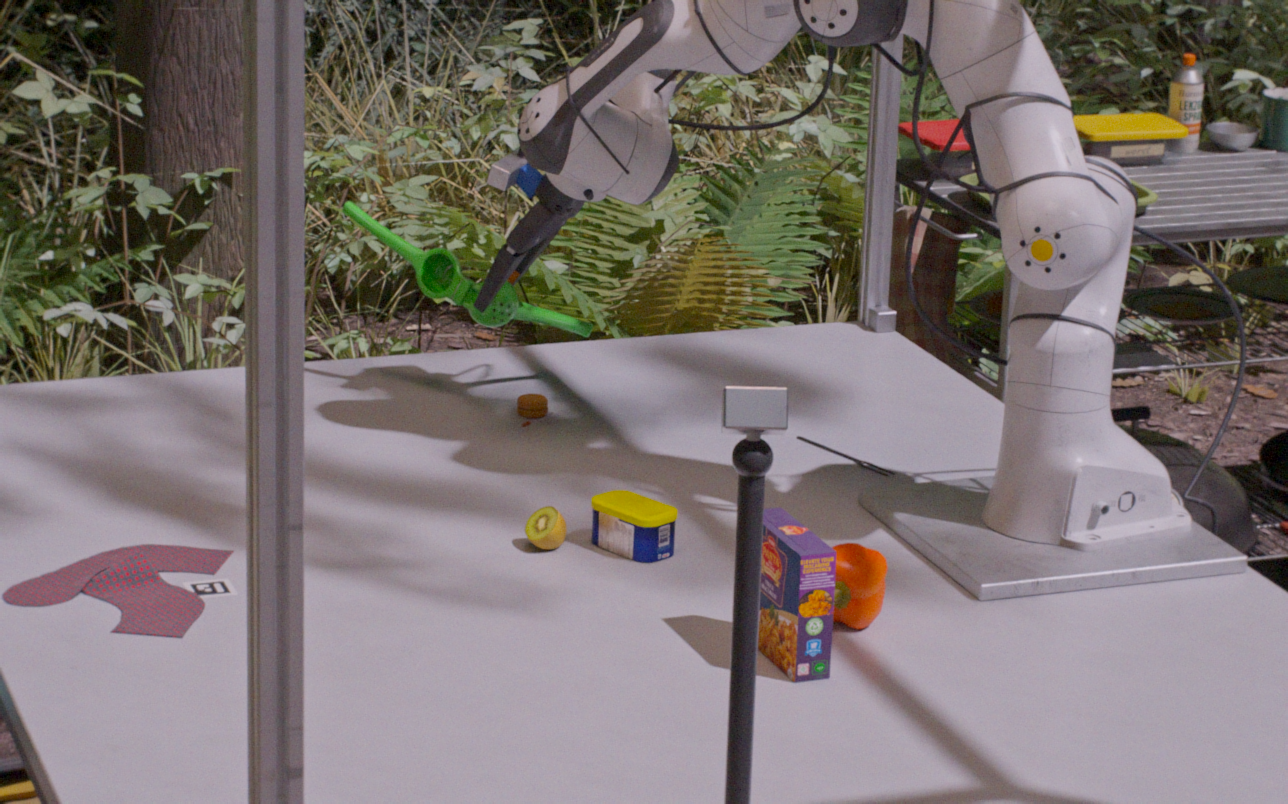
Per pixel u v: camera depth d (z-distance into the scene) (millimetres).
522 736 2905
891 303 4951
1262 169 5154
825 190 7105
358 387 3881
